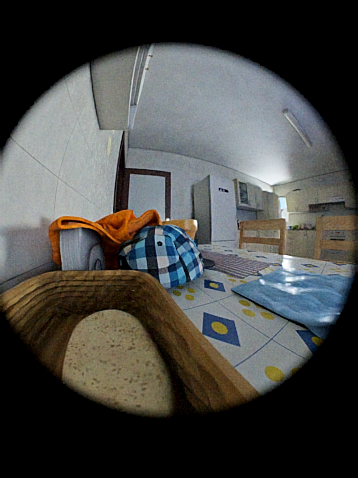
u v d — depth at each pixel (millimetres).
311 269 224
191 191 2623
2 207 67
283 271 253
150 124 1589
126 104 316
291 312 99
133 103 441
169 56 458
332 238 1543
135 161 2238
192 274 231
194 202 2586
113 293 145
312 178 2233
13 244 92
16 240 99
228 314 144
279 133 1310
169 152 2462
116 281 148
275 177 3046
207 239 2143
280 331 84
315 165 1673
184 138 1975
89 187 455
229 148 2146
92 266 204
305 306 93
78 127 238
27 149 90
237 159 2523
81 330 67
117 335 72
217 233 2059
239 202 2659
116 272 151
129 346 63
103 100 269
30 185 124
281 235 637
